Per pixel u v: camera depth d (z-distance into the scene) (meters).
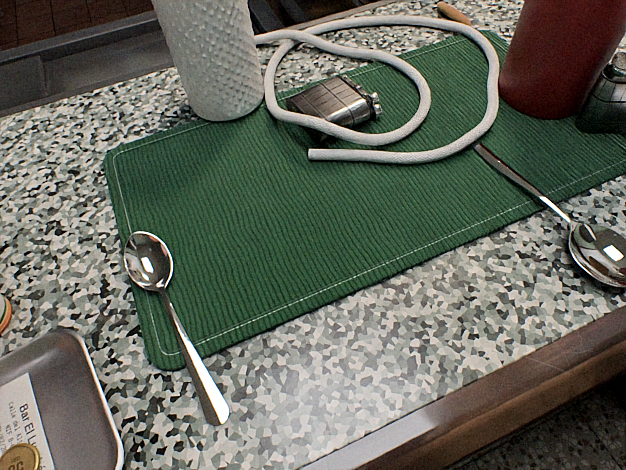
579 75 0.345
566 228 0.323
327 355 0.278
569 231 0.322
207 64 0.352
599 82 0.340
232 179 0.360
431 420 0.253
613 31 0.317
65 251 0.332
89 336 0.292
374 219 0.331
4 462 0.245
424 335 0.282
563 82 0.351
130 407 0.265
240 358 0.279
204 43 0.339
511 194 0.338
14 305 0.308
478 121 0.385
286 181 0.356
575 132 0.372
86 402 0.265
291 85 0.431
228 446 0.251
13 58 0.863
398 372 0.270
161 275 0.310
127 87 0.442
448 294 0.298
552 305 0.290
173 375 0.275
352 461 0.243
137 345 0.287
